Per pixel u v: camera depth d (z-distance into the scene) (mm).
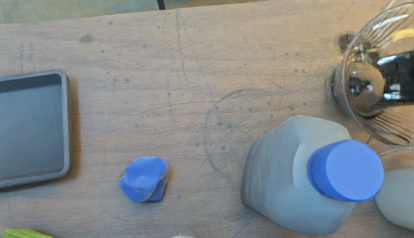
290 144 209
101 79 423
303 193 189
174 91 419
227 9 453
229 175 390
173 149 398
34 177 359
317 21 448
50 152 393
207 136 403
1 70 426
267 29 444
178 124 407
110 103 414
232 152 397
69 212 377
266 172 247
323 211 187
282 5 455
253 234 371
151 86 421
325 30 444
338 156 162
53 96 413
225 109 412
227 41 439
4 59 430
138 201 355
